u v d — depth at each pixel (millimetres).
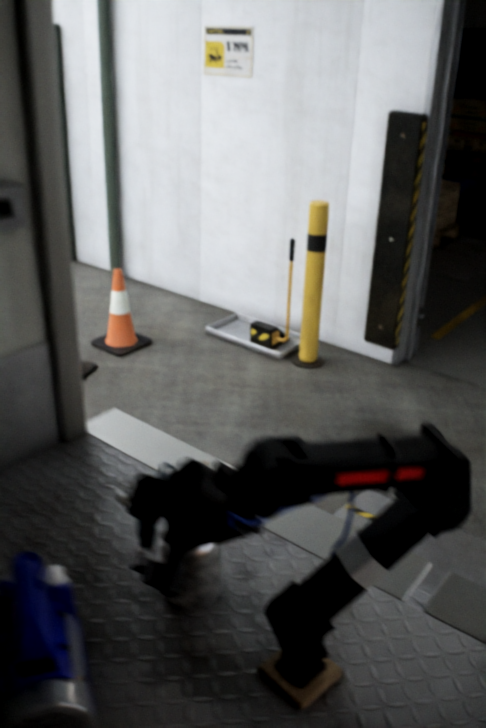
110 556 1188
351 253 4104
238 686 956
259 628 1055
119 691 940
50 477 1390
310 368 4091
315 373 4038
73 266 5663
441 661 1005
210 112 4405
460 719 915
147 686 950
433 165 3706
